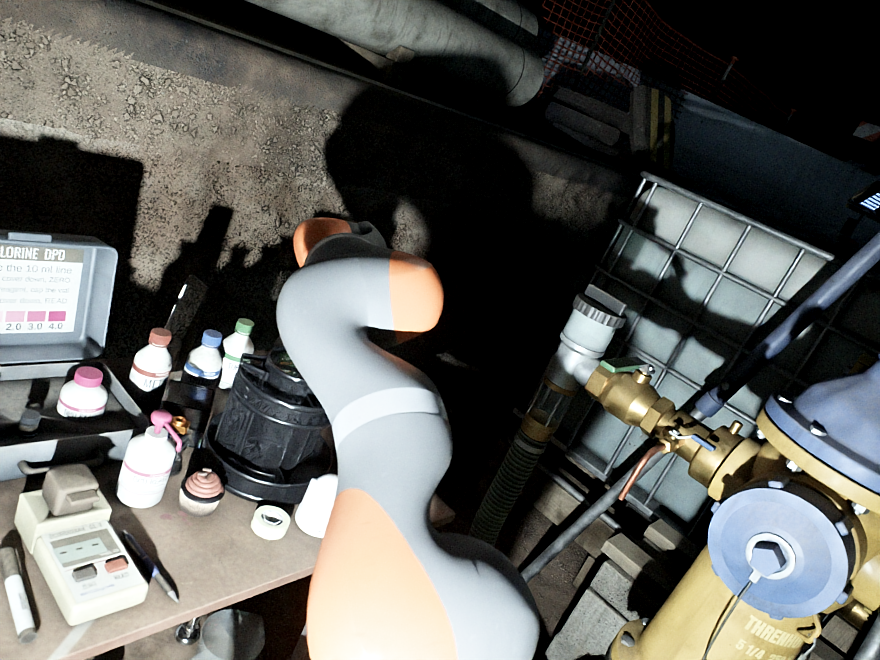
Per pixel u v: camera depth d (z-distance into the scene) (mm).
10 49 1498
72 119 1626
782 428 1017
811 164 7038
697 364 2246
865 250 1600
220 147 1913
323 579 643
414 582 621
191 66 1756
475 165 2767
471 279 3019
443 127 2488
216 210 1971
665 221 2305
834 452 948
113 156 1719
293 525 1092
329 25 2366
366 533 653
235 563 975
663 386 2320
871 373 1013
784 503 931
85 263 1183
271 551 1023
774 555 900
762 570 910
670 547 2009
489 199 2931
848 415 978
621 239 2421
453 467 2955
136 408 1109
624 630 1281
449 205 2722
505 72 3010
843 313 1976
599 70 6601
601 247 3757
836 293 1643
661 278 2297
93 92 1640
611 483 2422
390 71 2604
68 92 1603
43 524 845
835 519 913
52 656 755
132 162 1755
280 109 2014
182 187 1869
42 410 1051
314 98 2052
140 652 1340
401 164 2430
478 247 3013
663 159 4025
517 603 657
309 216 2214
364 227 1281
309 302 857
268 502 1108
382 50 2590
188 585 910
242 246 2070
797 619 1047
